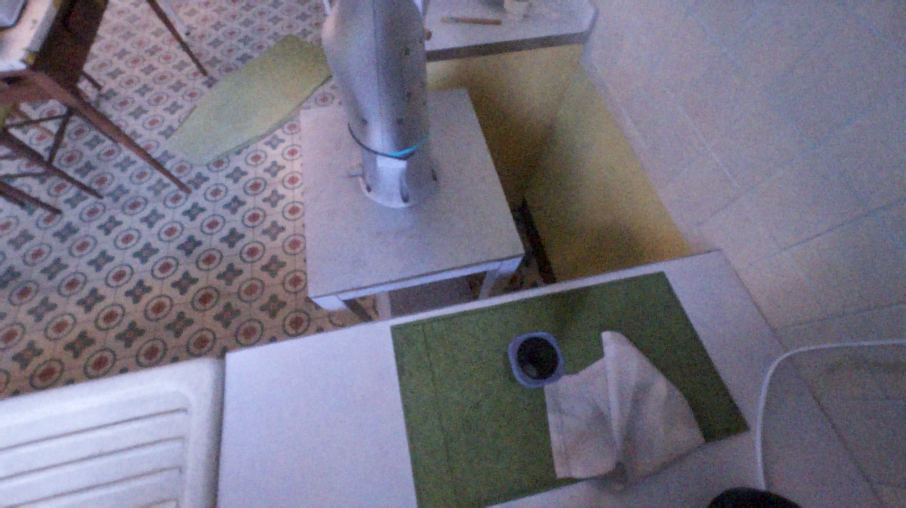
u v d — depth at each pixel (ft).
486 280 2.369
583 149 3.165
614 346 1.619
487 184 1.971
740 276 1.858
